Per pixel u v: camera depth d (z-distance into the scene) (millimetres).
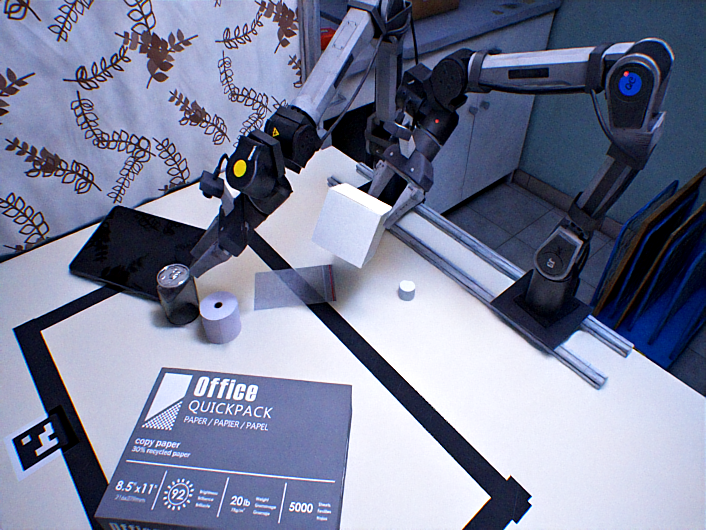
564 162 2505
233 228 786
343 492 683
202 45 1087
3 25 844
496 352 869
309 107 778
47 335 876
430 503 679
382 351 865
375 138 1048
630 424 773
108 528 616
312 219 1135
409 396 801
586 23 2161
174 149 1162
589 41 2181
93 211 1105
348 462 719
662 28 1944
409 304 948
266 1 1147
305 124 769
